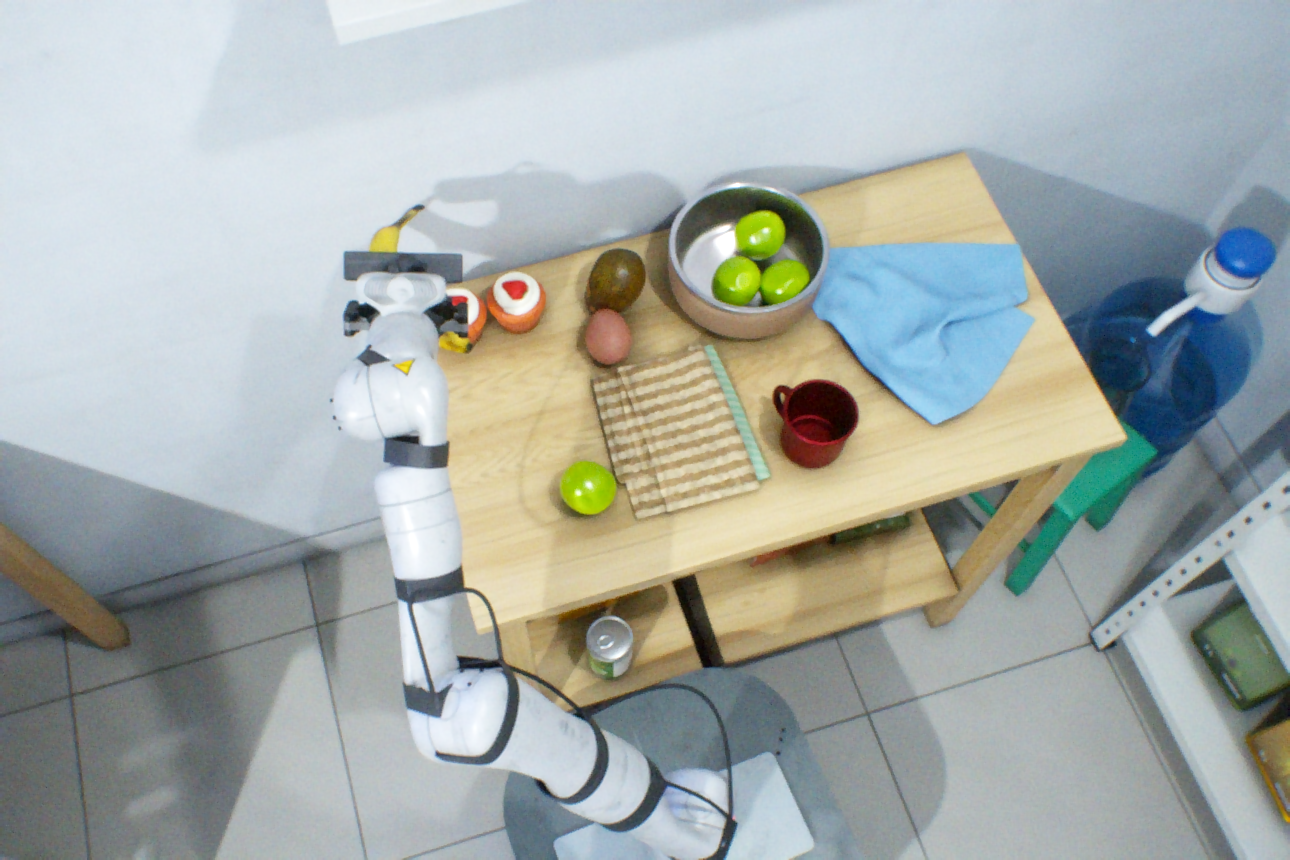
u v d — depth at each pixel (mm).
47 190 1231
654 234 1589
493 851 1966
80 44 1087
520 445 1454
